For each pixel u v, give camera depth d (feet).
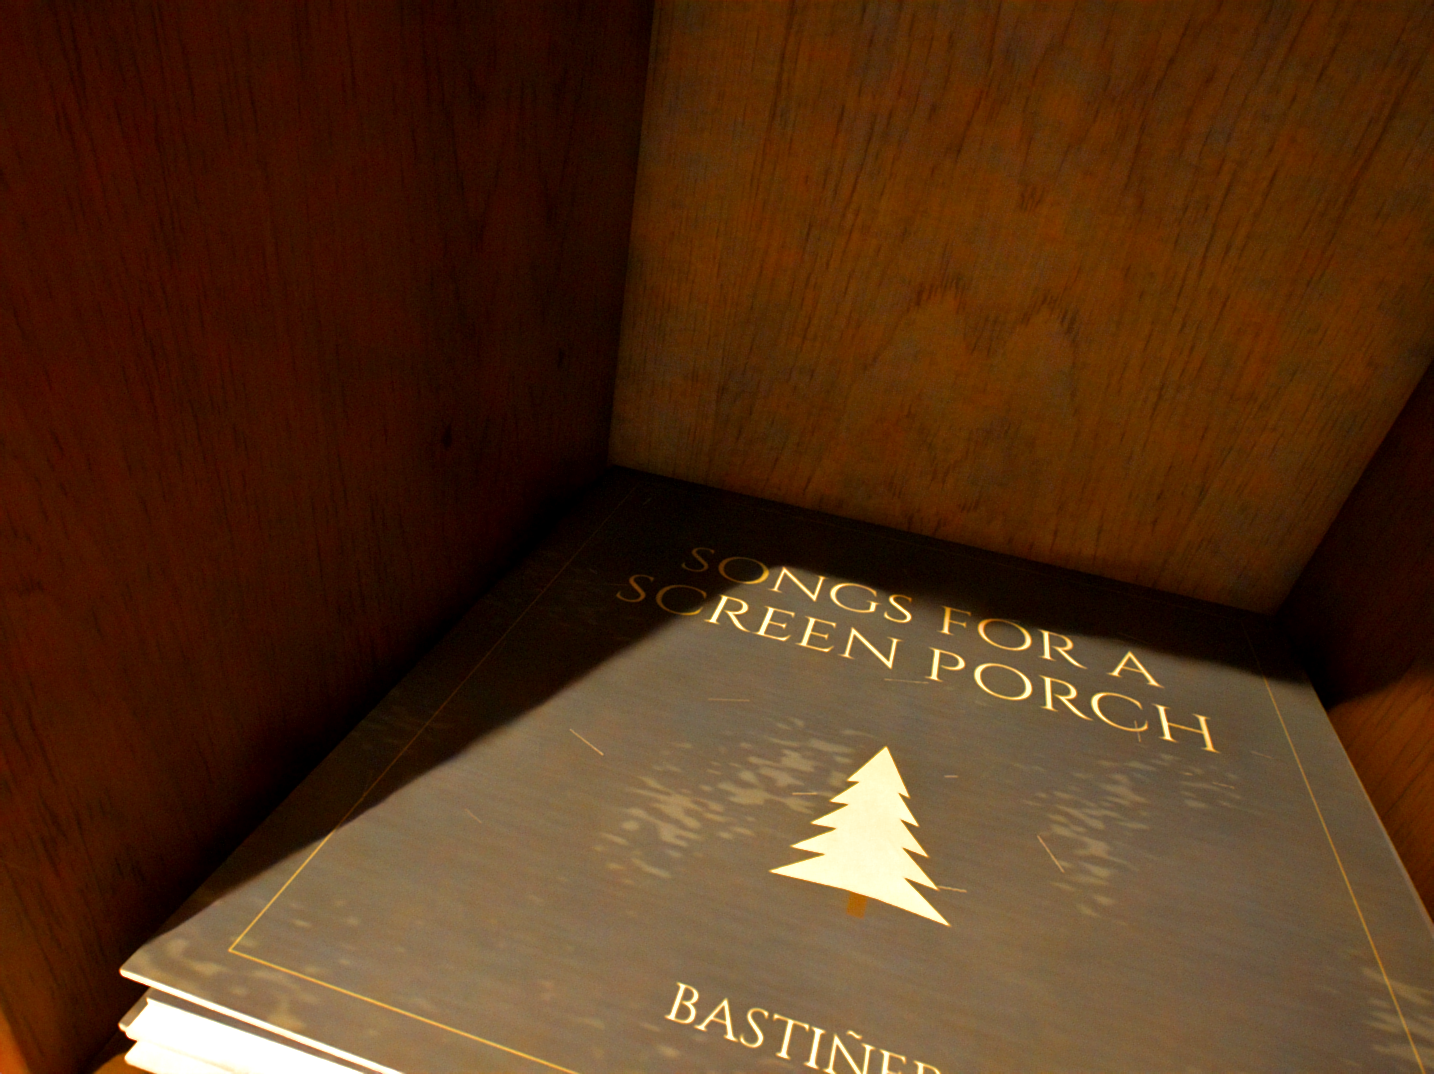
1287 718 1.154
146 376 0.607
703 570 1.294
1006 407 1.446
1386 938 0.866
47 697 0.601
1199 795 1.009
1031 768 1.015
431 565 1.100
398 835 0.835
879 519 1.602
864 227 1.367
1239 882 0.905
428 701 0.994
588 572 1.255
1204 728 1.115
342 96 0.717
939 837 0.910
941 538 1.589
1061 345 1.378
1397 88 1.126
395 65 0.769
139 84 0.542
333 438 0.832
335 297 0.778
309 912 0.757
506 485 1.256
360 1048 0.667
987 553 1.439
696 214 1.421
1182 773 1.038
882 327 1.434
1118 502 1.476
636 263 1.485
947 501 1.552
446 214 0.913
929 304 1.398
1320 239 1.225
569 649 1.102
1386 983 0.822
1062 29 1.183
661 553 1.322
